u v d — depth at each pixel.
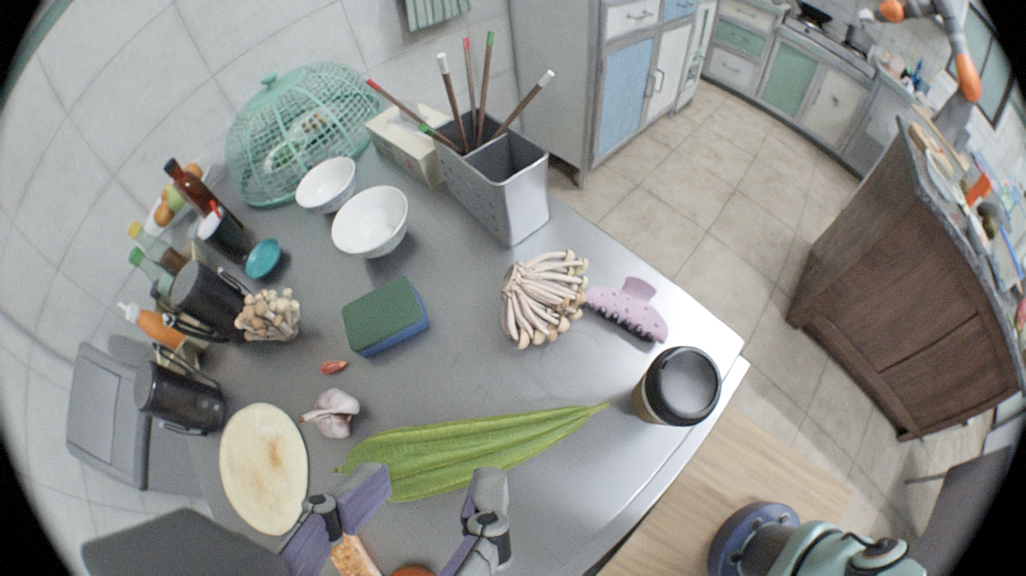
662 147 1.582
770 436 0.389
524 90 1.275
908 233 0.413
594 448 0.279
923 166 0.350
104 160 0.329
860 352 0.715
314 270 0.431
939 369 0.359
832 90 1.181
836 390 0.804
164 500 0.456
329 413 0.282
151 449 0.395
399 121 0.497
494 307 0.373
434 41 0.902
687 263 1.201
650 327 0.314
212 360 0.363
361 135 0.609
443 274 0.404
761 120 1.704
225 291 0.329
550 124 1.310
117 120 0.319
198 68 0.446
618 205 1.391
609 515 0.241
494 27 1.010
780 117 1.670
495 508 0.081
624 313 0.326
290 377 0.344
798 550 0.168
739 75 1.710
